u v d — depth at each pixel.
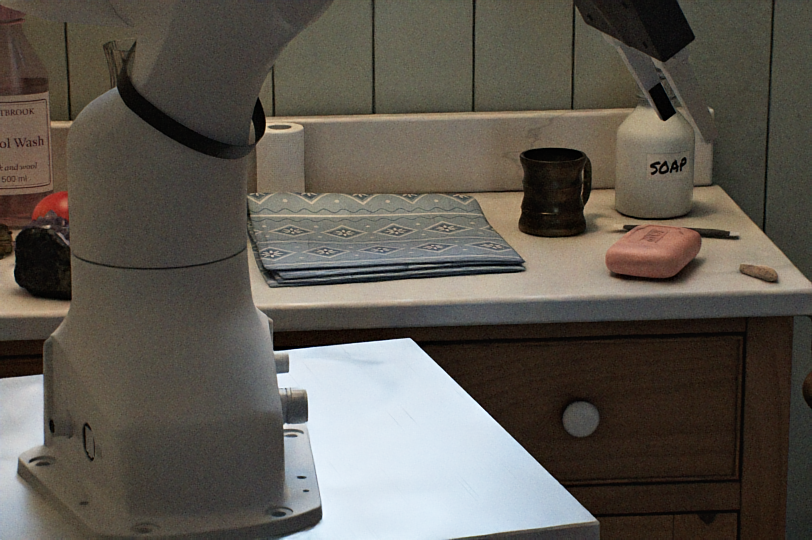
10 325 1.818
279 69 2.167
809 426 2.316
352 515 1.372
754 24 2.199
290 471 1.417
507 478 1.430
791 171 2.242
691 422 1.919
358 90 2.180
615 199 2.112
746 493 1.938
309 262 1.913
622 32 1.752
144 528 1.336
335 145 2.163
